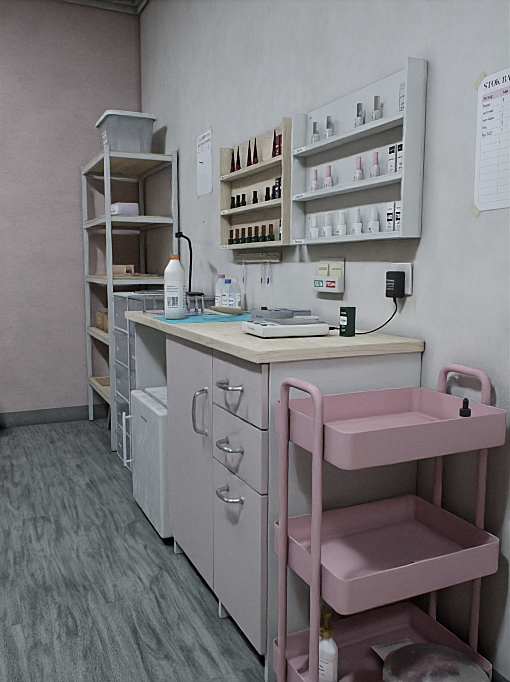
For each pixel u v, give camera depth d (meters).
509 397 1.320
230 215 2.650
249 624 1.520
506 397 1.328
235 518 1.571
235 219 2.617
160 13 3.491
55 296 3.882
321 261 1.997
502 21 1.288
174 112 3.345
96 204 3.924
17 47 3.625
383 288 1.709
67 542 2.250
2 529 2.359
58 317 3.904
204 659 1.583
